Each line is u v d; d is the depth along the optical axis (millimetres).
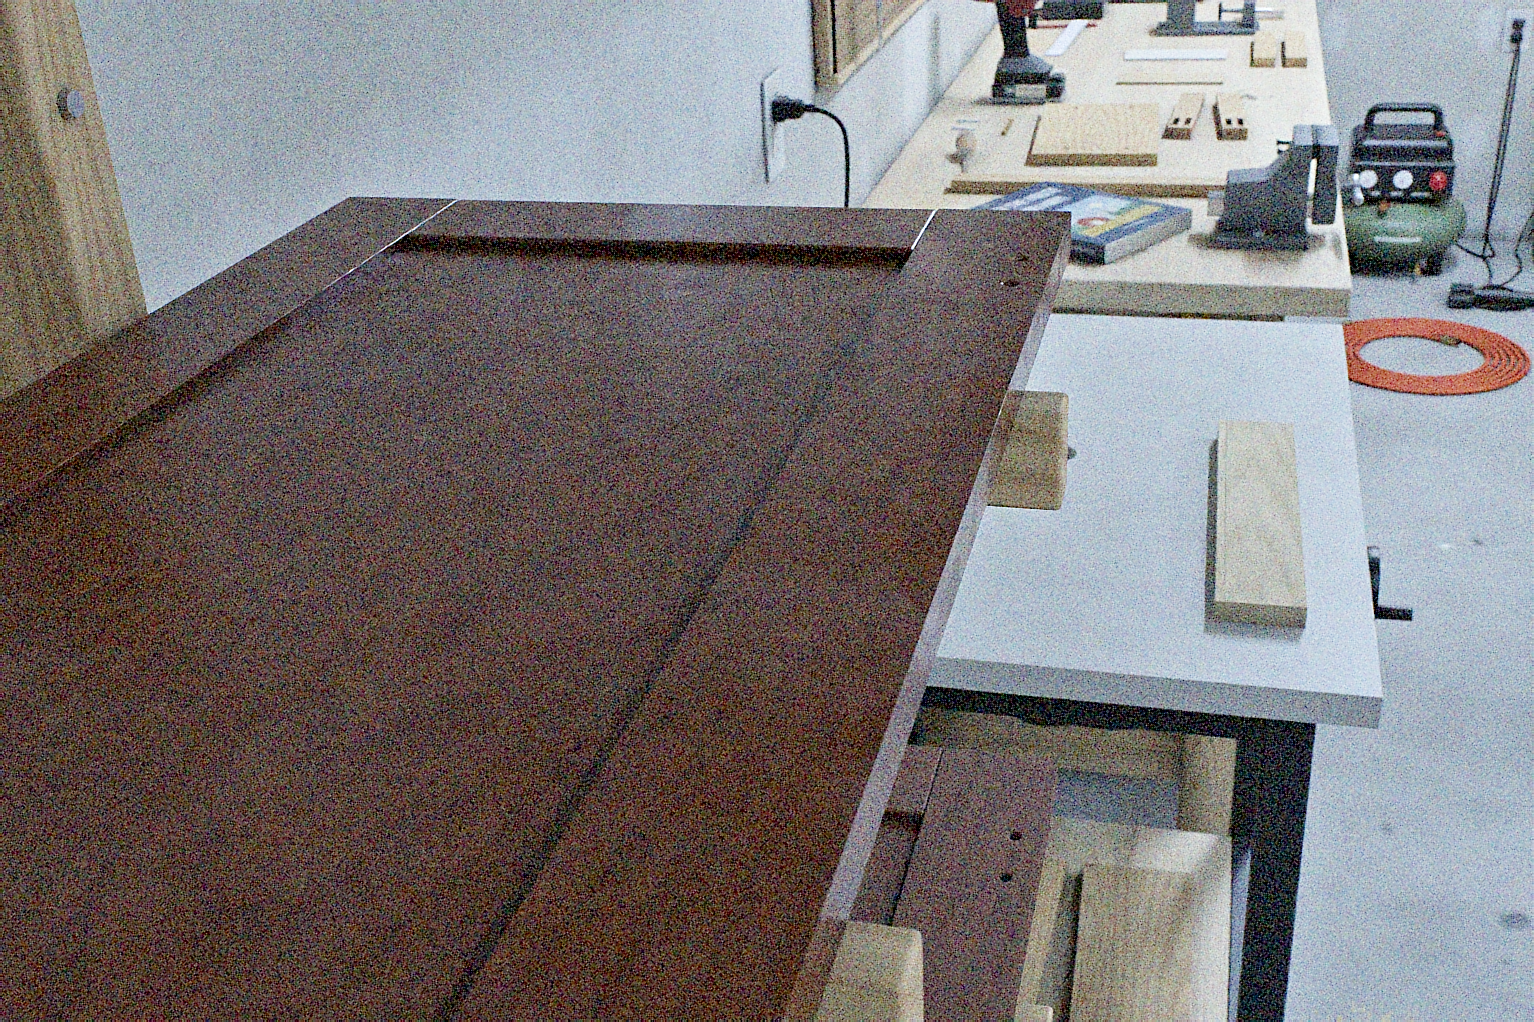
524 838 339
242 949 313
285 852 339
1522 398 3790
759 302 627
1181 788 2339
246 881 332
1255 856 1335
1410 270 4614
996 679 1278
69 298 629
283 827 347
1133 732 2319
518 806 349
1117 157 2438
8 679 408
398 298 657
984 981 681
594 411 540
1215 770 2311
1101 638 1293
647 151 1480
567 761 363
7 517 493
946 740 2410
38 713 393
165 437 542
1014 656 1277
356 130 988
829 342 585
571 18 1292
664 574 437
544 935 304
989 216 693
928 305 599
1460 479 3440
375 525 474
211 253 855
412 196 1061
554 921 308
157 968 310
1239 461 1521
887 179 2449
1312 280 1946
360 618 426
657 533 459
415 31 1050
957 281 621
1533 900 2278
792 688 375
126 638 423
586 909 310
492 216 737
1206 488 1517
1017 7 2765
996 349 556
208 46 841
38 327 640
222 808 354
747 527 448
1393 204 4469
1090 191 2239
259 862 337
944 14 2897
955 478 468
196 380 580
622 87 1409
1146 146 2460
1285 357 1789
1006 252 648
